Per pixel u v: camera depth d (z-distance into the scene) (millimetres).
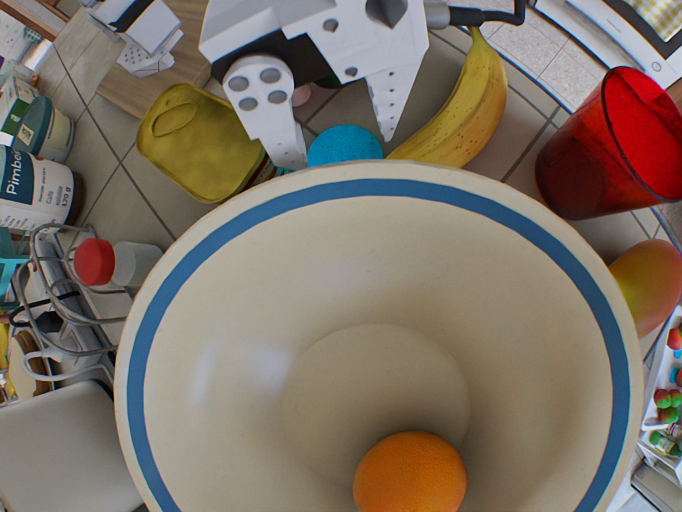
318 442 211
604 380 114
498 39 1086
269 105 93
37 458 144
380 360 207
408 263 179
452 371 197
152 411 162
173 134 170
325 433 210
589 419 121
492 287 164
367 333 211
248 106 89
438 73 221
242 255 165
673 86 650
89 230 274
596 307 112
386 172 125
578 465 117
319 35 72
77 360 271
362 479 154
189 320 173
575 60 1003
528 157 203
